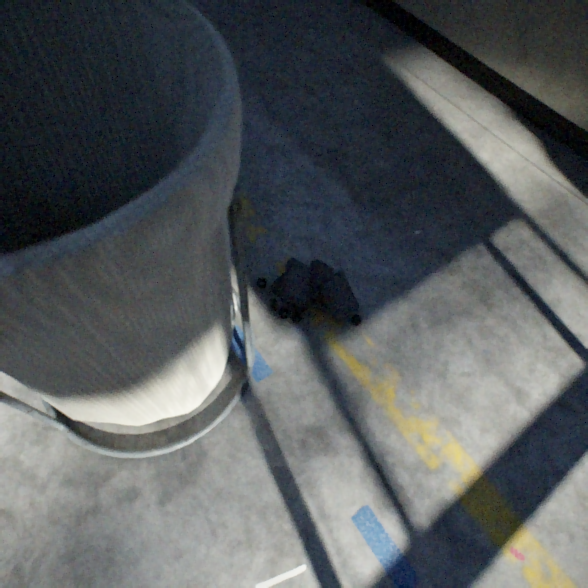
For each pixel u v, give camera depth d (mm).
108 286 283
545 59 1227
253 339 868
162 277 326
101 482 717
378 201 1130
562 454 814
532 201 1184
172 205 278
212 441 769
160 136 570
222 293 567
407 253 1044
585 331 969
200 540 686
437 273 1020
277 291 924
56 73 500
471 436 817
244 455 761
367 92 1389
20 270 233
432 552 707
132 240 266
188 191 285
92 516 690
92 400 528
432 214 1123
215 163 306
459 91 1440
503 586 692
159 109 525
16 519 680
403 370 877
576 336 960
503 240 1096
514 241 1098
